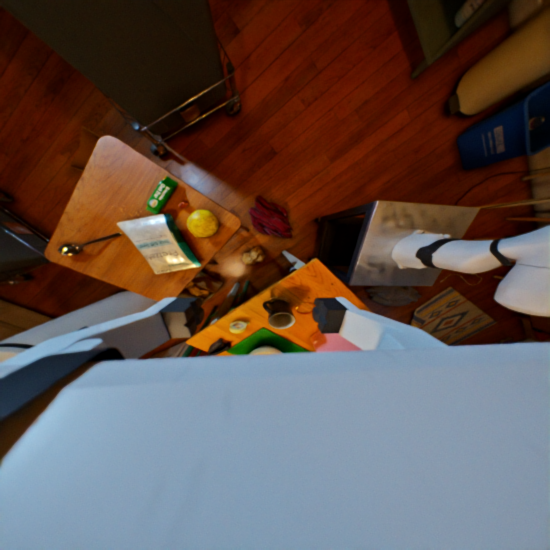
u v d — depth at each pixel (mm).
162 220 419
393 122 872
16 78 681
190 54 494
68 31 359
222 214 451
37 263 885
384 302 1434
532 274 290
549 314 288
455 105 830
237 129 826
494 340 2014
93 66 428
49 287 1138
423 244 496
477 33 743
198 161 874
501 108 887
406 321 1679
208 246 491
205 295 1287
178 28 430
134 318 53
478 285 1525
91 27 366
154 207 411
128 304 1046
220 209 444
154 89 540
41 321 1189
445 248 433
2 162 803
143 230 417
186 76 545
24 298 1160
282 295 517
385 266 617
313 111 820
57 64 674
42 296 1165
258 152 880
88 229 437
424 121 883
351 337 68
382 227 540
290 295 520
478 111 847
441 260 441
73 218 422
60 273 1097
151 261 459
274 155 893
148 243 429
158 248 436
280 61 728
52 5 321
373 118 856
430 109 860
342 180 985
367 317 60
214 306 1353
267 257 1184
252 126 826
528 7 686
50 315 1247
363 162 949
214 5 640
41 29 343
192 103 646
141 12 377
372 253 584
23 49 648
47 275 1095
